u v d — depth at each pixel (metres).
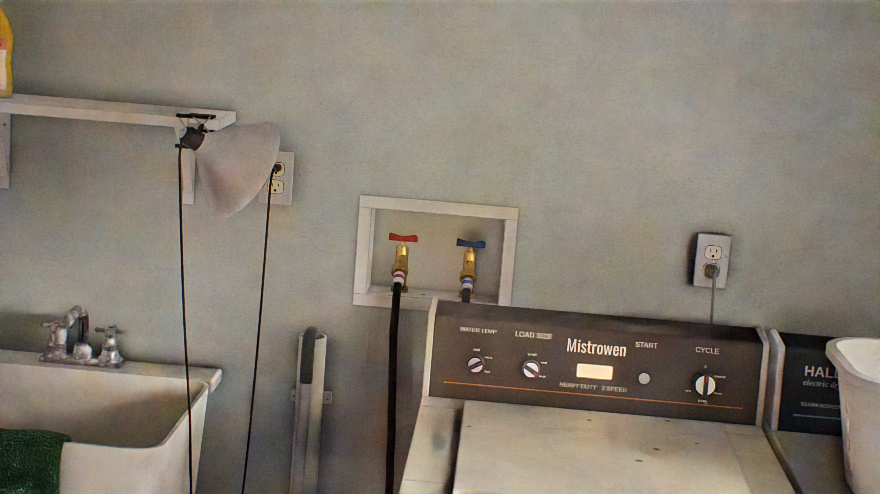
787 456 2.730
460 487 2.392
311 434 3.164
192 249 3.176
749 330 2.976
